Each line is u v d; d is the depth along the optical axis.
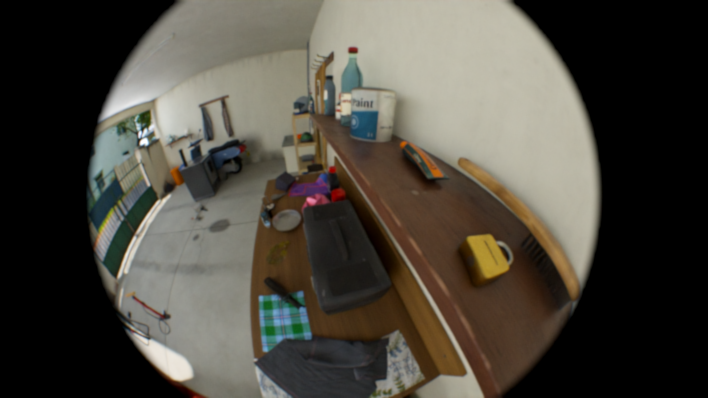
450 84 0.192
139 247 0.905
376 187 0.174
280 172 3.045
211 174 2.207
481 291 0.067
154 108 1.366
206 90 2.021
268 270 0.531
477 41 0.092
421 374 0.204
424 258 0.098
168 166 2.445
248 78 2.310
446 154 0.256
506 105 0.109
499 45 0.061
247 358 0.572
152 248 1.052
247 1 0.380
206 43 0.774
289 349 0.293
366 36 0.379
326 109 0.732
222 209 2.023
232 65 1.960
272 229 0.715
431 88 0.239
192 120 2.244
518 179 0.121
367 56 0.426
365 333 0.357
